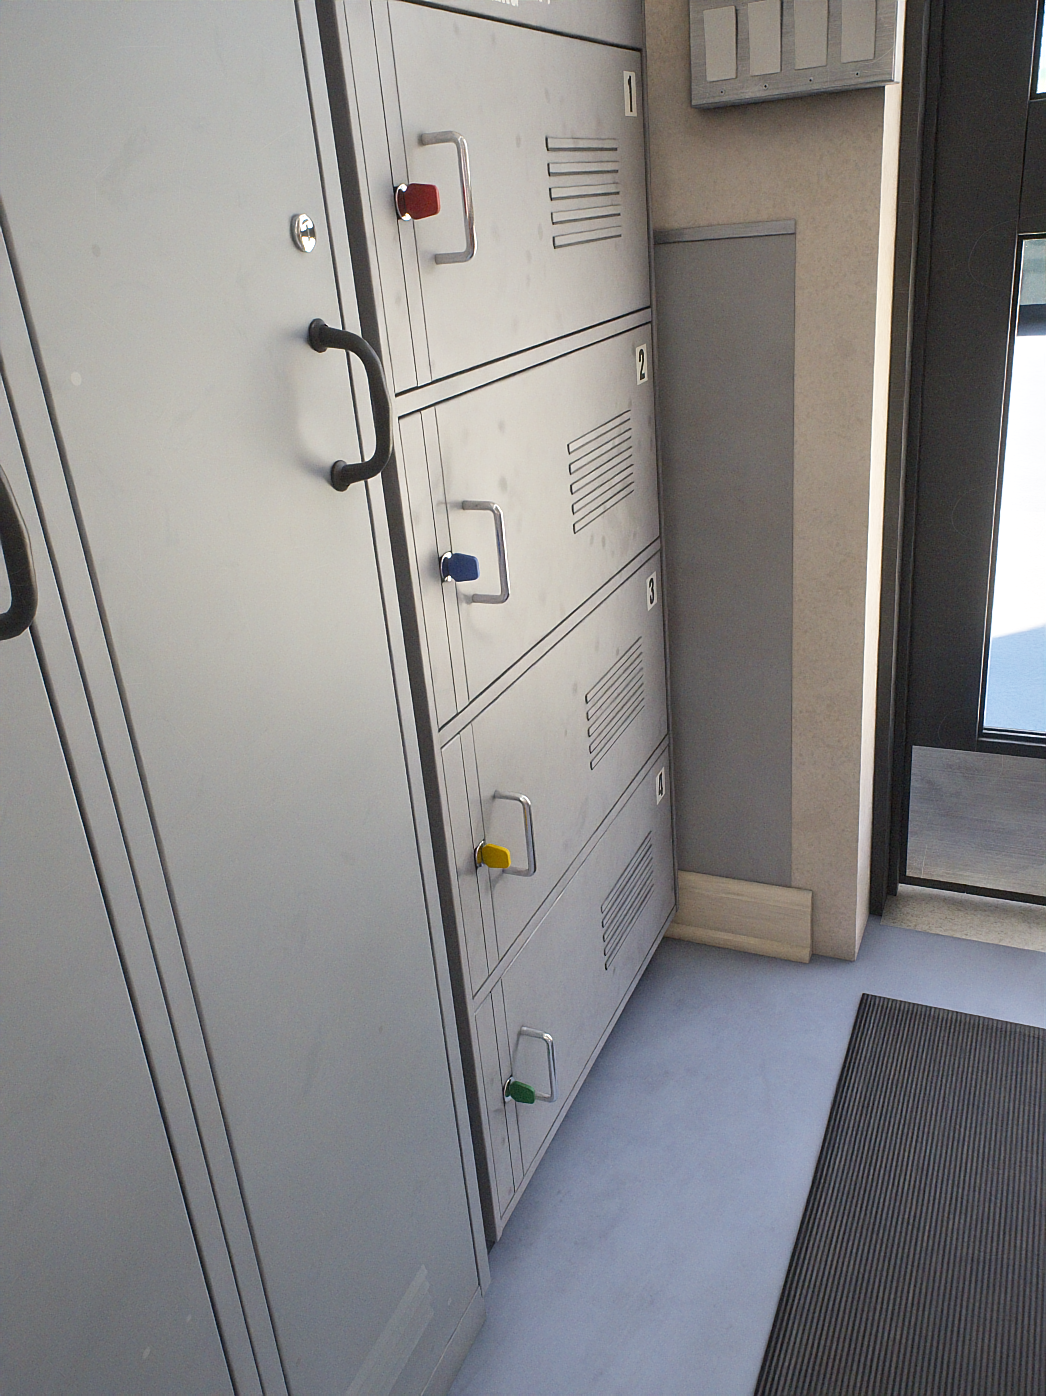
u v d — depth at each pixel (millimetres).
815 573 1412
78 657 573
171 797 642
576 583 1165
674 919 1692
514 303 981
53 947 574
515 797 1023
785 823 1566
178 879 654
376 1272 908
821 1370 1061
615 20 1121
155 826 634
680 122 1274
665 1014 1538
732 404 1371
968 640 1564
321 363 733
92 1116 610
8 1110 558
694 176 1290
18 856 549
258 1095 743
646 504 1341
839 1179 1258
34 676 548
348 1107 846
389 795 859
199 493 641
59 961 579
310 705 756
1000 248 1367
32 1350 588
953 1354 1066
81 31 541
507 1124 1128
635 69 1185
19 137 515
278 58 670
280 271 688
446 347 881
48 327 538
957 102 1329
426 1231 982
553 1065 1137
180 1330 694
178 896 655
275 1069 757
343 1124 842
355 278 781
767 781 1552
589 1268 1186
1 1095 554
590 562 1195
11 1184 565
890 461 1440
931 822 1689
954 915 1679
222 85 630
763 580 1441
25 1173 572
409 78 802
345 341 715
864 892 1637
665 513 1460
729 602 1472
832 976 1582
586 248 1111
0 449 519
